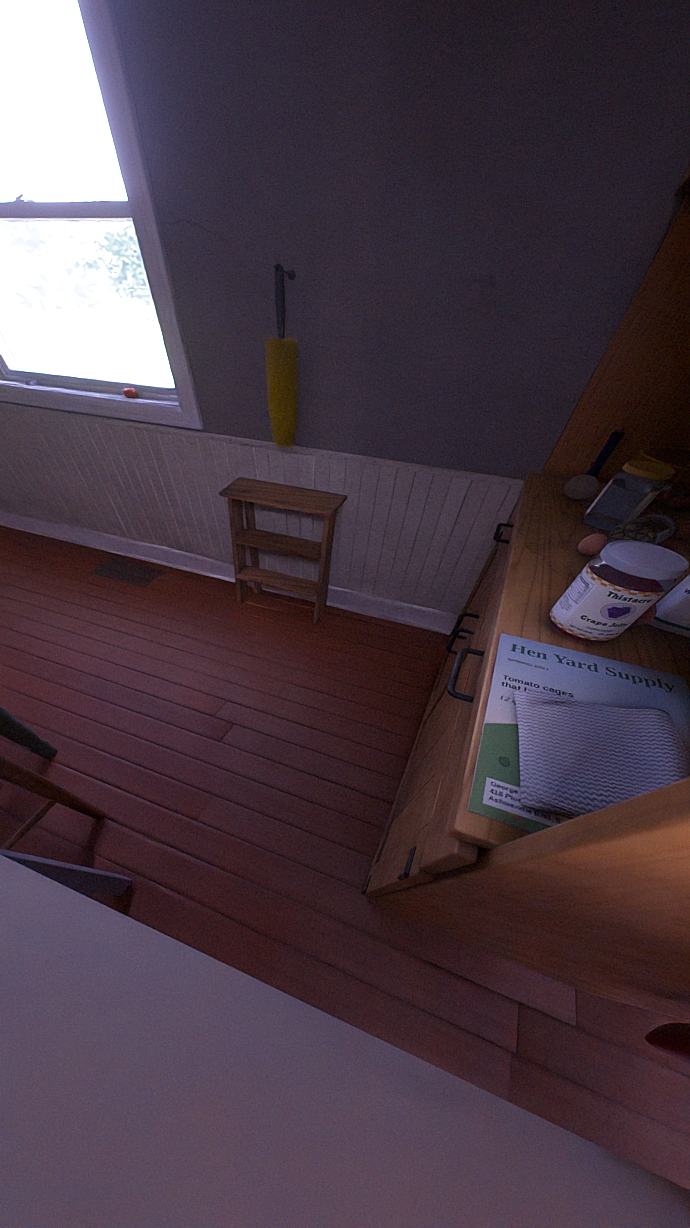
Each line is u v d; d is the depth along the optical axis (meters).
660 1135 0.663
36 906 0.270
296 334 1.037
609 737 0.372
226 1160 0.105
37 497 2.013
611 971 0.466
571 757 0.354
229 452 1.396
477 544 1.337
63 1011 0.145
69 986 0.168
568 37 0.600
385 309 0.932
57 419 1.556
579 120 0.652
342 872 0.954
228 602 1.814
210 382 1.220
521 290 0.829
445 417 1.067
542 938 0.454
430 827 0.451
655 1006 0.577
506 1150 0.196
